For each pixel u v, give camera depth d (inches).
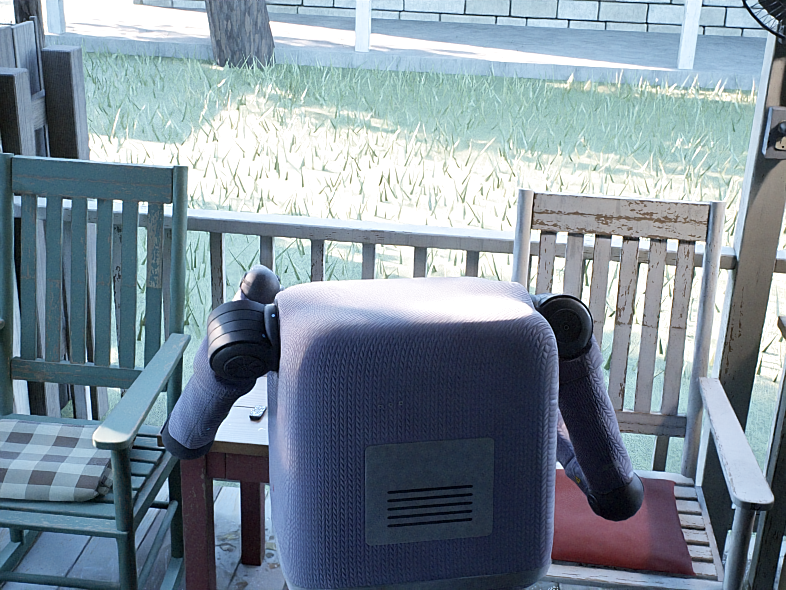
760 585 114.79
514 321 62.56
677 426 102.92
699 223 99.76
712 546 94.23
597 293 101.94
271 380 70.96
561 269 202.00
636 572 89.40
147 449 105.09
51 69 125.98
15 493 95.51
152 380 96.82
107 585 94.95
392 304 64.25
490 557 64.39
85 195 105.53
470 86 345.36
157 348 107.40
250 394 94.58
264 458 89.13
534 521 64.60
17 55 123.13
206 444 74.74
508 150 281.40
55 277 107.36
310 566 62.60
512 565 64.87
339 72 369.67
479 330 61.84
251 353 64.62
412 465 62.03
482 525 63.71
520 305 64.86
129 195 105.06
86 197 105.55
